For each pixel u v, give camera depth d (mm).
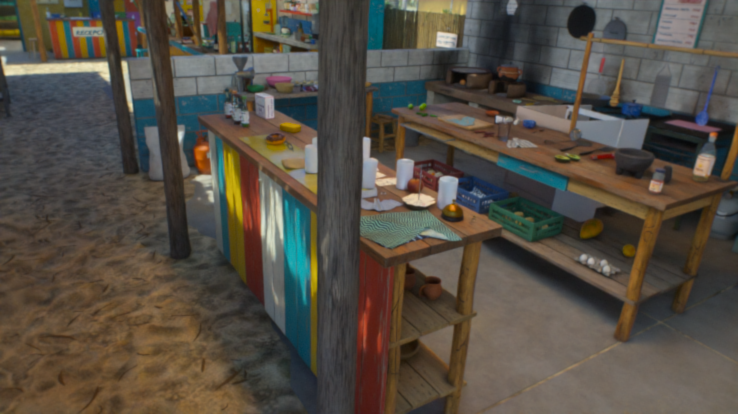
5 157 5492
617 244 3444
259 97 3348
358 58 1266
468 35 6820
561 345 2859
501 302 3237
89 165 5342
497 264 3690
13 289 3185
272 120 3315
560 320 3079
